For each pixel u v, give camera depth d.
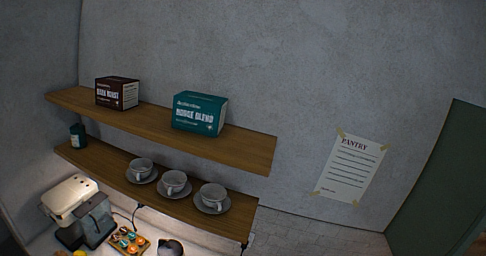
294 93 0.642
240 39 0.623
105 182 0.698
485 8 0.320
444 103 0.504
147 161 0.797
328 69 0.589
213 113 0.566
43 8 0.514
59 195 0.711
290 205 0.794
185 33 0.656
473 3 0.338
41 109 0.674
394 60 0.519
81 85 0.866
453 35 0.416
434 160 0.543
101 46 0.757
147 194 0.689
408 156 0.604
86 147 0.850
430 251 0.418
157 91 0.762
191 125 0.588
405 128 0.578
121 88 0.605
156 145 0.855
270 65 0.630
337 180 0.707
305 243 0.836
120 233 0.938
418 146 0.582
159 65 0.722
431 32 0.444
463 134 0.418
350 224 0.760
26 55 0.522
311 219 0.782
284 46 0.598
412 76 0.516
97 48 0.765
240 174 0.798
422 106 0.535
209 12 0.612
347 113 0.619
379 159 0.639
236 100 0.698
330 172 0.703
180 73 0.713
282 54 0.609
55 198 0.685
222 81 0.687
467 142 0.395
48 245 0.677
